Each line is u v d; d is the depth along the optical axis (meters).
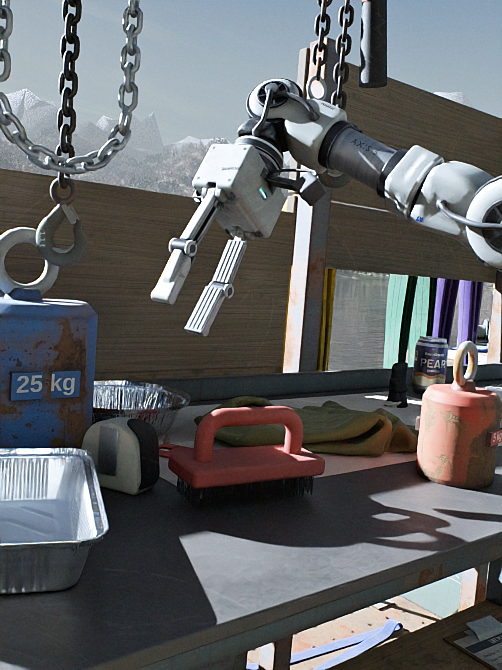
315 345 1.361
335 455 0.841
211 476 0.609
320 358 1.524
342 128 0.737
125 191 1.061
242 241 0.767
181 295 1.150
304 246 1.330
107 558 0.505
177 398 0.920
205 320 0.733
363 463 0.815
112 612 0.428
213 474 0.610
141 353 1.115
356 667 1.357
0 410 0.643
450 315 1.820
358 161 0.726
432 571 0.641
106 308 1.066
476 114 1.680
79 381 0.678
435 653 1.431
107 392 0.955
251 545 0.549
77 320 0.675
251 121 0.761
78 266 1.029
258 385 1.187
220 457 0.647
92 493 0.531
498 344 1.811
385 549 0.563
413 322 1.781
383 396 1.293
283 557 0.531
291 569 0.511
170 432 0.891
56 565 0.439
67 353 0.669
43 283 0.714
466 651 1.441
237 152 0.721
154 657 0.395
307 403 1.164
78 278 1.031
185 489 0.657
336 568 0.519
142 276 1.099
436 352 1.340
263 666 1.427
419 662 1.392
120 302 1.080
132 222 1.076
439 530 0.616
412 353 1.788
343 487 0.719
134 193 1.072
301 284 1.337
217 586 0.474
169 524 0.580
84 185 1.019
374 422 0.850
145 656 0.391
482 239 0.651
